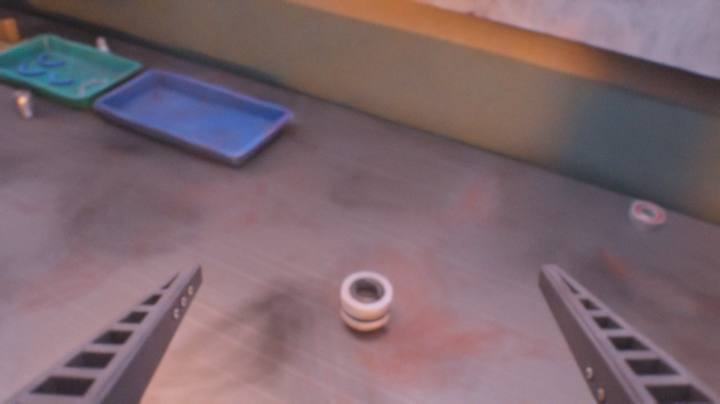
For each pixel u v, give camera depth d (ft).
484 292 2.092
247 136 2.793
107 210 2.308
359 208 2.426
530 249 2.291
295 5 2.919
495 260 2.229
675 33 2.137
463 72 2.706
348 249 2.226
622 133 2.512
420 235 2.316
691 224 2.486
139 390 0.412
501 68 2.609
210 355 1.799
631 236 2.394
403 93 2.919
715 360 1.894
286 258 2.165
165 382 1.709
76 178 2.459
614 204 2.565
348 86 3.048
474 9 2.455
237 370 1.763
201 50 3.381
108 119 2.852
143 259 2.108
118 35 3.636
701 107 2.293
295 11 2.939
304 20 2.945
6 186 2.384
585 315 0.460
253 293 2.017
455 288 2.099
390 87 2.934
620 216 2.498
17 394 0.349
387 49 2.822
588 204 2.552
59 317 1.866
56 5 3.754
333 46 2.953
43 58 3.314
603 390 0.398
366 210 2.419
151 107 2.955
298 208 2.400
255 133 2.819
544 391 1.770
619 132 2.516
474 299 2.062
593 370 0.420
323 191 2.501
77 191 2.390
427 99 2.875
